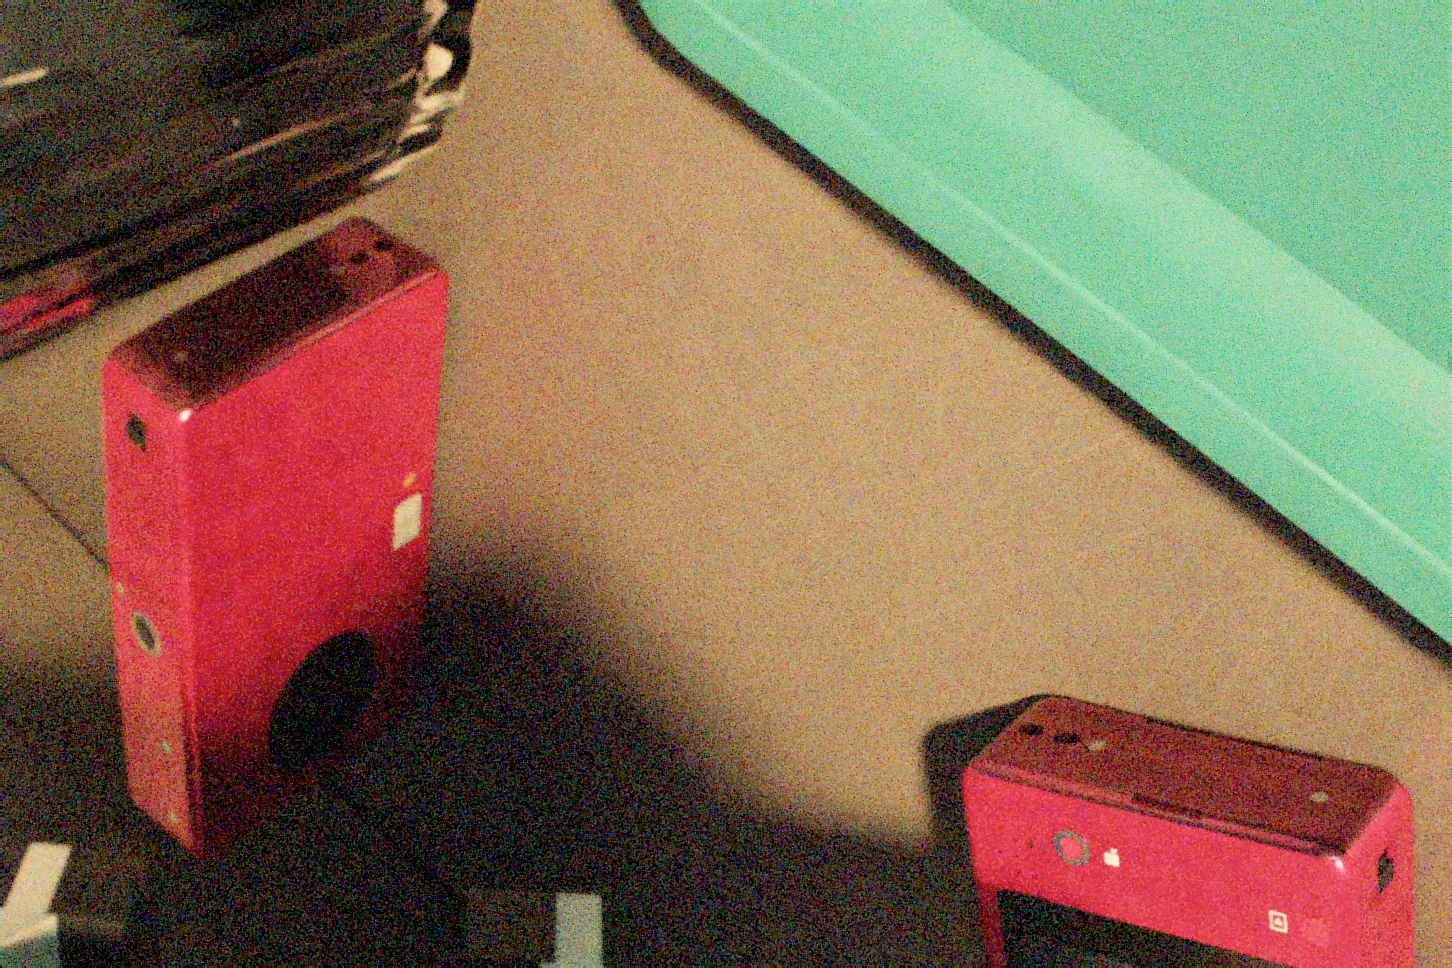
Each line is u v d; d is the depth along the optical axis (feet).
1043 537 0.962
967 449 0.961
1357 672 0.912
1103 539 0.946
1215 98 0.816
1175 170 0.838
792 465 1.016
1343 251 0.819
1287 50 0.793
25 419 1.366
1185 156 0.834
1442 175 0.786
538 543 1.131
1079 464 0.935
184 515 0.961
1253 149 0.818
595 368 1.054
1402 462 0.815
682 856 1.185
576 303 1.041
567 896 0.767
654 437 1.053
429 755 1.268
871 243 0.937
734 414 1.020
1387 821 0.903
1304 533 0.895
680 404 1.035
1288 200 0.821
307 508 1.048
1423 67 0.771
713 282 0.991
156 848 1.246
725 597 1.077
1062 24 0.834
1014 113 0.851
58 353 1.308
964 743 1.040
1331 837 0.881
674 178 0.976
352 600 1.125
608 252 1.016
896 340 0.954
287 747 1.131
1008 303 0.835
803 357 0.984
